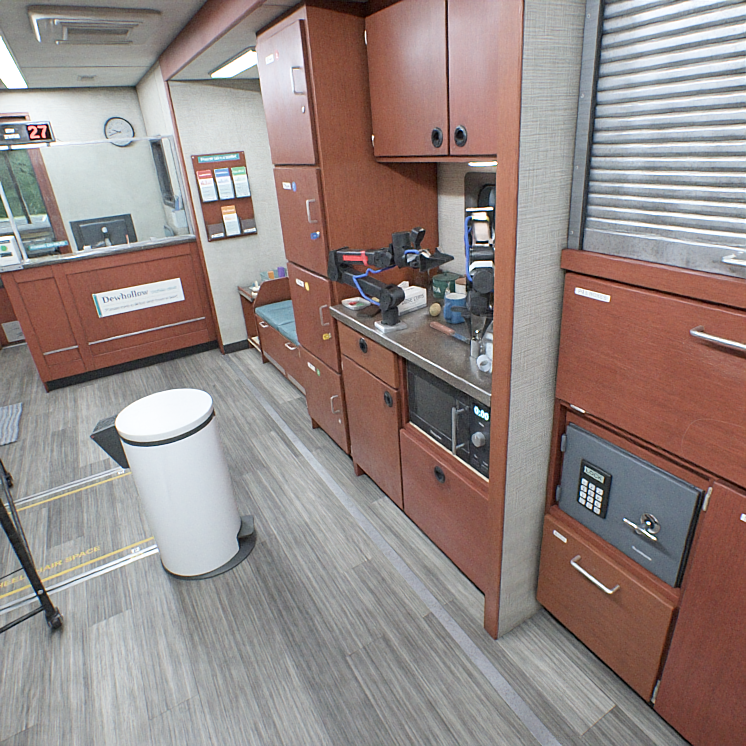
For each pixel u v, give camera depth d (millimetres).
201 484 1849
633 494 1233
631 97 975
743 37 797
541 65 990
